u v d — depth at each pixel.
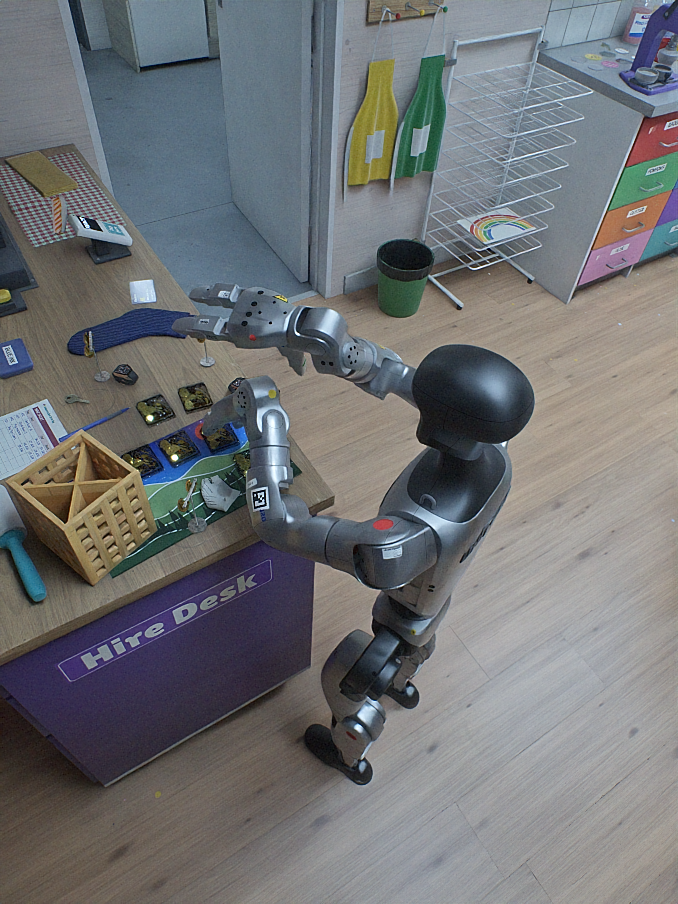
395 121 2.401
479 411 0.682
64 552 0.940
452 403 0.692
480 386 0.681
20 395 1.205
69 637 0.981
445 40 2.340
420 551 0.781
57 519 0.843
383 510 0.838
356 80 2.256
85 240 1.556
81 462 0.928
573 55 2.586
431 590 0.876
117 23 4.535
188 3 4.427
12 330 1.325
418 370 0.725
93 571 0.933
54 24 1.673
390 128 2.421
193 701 1.427
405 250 2.825
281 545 0.871
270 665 1.534
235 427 1.124
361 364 0.875
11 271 1.375
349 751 1.432
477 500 0.805
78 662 1.045
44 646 0.961
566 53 2.597
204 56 4.721
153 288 1.441
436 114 2.460
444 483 0.805
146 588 0.968
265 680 1.587
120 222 1.615
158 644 1.153
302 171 2.574
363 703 1.244
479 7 2.323
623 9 2.691
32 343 1.302
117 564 0.975
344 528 0.807
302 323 0.854
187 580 1.055
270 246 3.170
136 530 0.971
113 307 1.391
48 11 1.648
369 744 1.442
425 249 2.772
